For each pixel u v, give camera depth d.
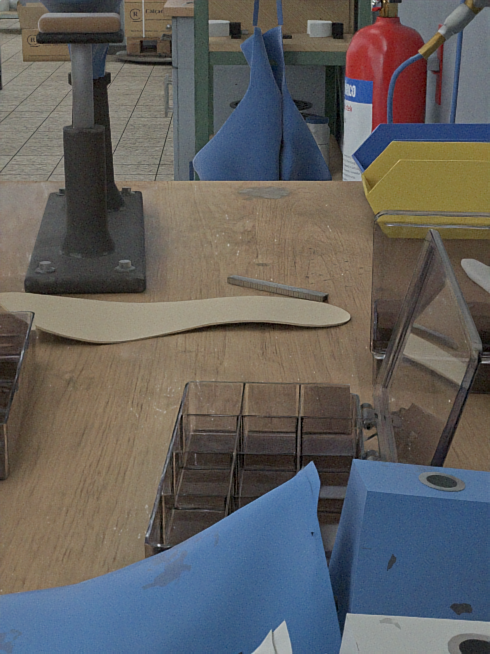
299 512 0.479
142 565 0.492
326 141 3.466
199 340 0.955
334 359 0.915
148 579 0.483
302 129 3.040
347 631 0.345
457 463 0.745
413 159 1.337
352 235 1.262
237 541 0.480
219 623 0.473
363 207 1.380
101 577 0.502
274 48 3.034
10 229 1.281
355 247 1.217
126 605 0.477
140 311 1.013
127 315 1.006
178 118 4.299
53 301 1.003
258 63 2.973
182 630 0.470
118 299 1.053
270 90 2.989
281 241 1.238
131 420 0.805
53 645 0.472
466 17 1.739
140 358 0.916
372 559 0.475
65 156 1.105
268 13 3.282
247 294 1.068
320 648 0.472
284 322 0.975
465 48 2.063
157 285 1.093
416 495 0.473
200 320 0.984
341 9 3.282
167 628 0.471
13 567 0.625
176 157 4.342
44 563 0.629
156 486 0.714
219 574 0.477
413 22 2.641
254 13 2.947
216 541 0.482
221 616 0.473
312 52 3.047
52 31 1.059
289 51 3.046
